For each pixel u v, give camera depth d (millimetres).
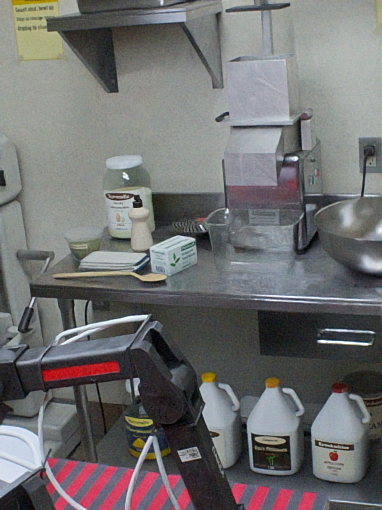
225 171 2322
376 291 2155
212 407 2556
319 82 2581
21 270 3038
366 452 2475
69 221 3055
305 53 2564
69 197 3020
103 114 2862
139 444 2666
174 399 1131
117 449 2771
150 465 2665
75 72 2842
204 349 3052
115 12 2375
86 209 3014
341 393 2430
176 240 2449
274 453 2506
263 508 1559
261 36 2591
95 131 2894
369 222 2454
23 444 1709
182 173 2841
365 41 2491
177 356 1182
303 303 2171
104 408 3288
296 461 2520
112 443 2809
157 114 2797
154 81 2760
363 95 2549
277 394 2500
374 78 2520
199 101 2732
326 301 2147
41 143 2982
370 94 2541
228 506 1208
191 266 2453
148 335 1164
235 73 2343
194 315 3016
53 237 3102
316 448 2461
